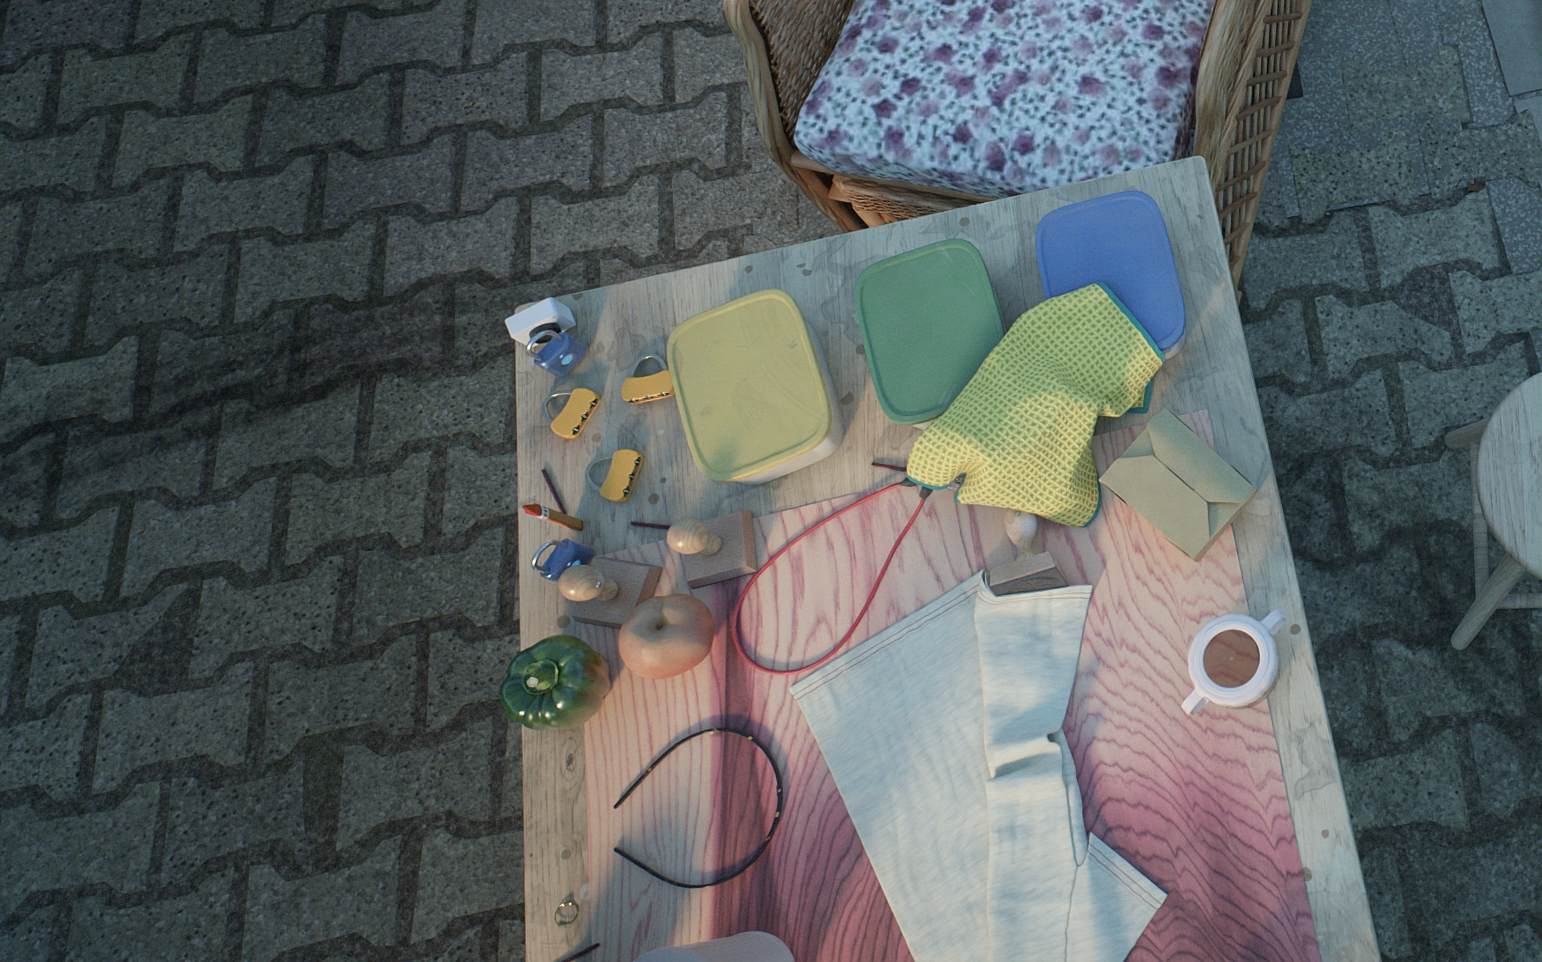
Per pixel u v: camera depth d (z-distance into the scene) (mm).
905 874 1350
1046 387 1421
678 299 1567
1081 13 2002
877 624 1439
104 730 2098
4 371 2302
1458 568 2232
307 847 2046
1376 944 1341
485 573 2196
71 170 2436
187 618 2162
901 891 1344
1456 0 2631
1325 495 2269
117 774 2076
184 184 2431
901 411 1454
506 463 2261
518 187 2446
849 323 1560
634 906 1337
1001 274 1586
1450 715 2148
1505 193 2484
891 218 2170
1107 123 1944
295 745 2097
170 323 2339
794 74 1995
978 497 1404
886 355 1477
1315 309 2391
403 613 2170
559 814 1366
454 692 2129
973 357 1478
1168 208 1621
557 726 1344
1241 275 2411
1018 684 1408
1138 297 1507
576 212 2428
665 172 2462
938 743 1395
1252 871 1360
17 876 2023
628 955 1321
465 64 2533
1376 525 2253
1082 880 1341
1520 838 2084
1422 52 2583
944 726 1401
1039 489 1425
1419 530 2254
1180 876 1357
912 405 1457
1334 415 2320
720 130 2491
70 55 2520
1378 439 2306
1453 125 2528
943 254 1521
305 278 2371
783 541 1468
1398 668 2171
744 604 1444
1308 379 2342
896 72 1964
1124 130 1942
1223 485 1432
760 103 1943
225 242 2394
